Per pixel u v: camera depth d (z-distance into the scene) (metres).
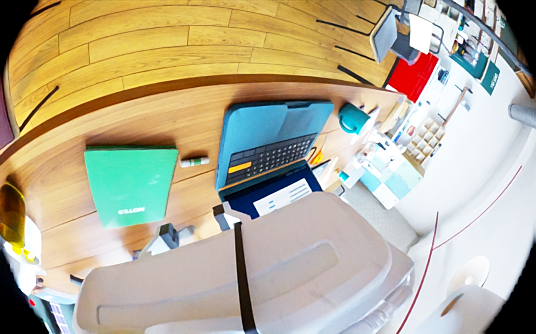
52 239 0.134
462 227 1.545
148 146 0.220
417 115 2.709
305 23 0.983
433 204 2.740
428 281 1.523
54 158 0.108
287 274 0.065
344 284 0.051
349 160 1.261
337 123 0.595
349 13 1.071
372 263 0.055
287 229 0.088
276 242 0.081
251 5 0.710
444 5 0.915
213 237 0.093
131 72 0.613
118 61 0.525
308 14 0.928
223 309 0.053
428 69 1.855
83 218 0.193
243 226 0.098
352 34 1.305
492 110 1.101
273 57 1.088
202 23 0.660
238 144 0.323
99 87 0.531
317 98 0.404
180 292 0.059
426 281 1.572
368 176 3.634
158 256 0.082
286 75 0.336
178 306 0.053
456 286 0.534
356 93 0.519
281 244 0.079
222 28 0.743
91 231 0.222
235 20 0.742
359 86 0.508
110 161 0.177
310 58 1.285
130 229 0.307
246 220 0.113
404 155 2.912
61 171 0.125
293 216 0.096
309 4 0.860
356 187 3.807
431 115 2.437
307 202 0.104
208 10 0.619
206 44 0.766
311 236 0.079
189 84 0.212
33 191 0.082
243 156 0.360
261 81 0.273
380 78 2.478
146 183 0.249
